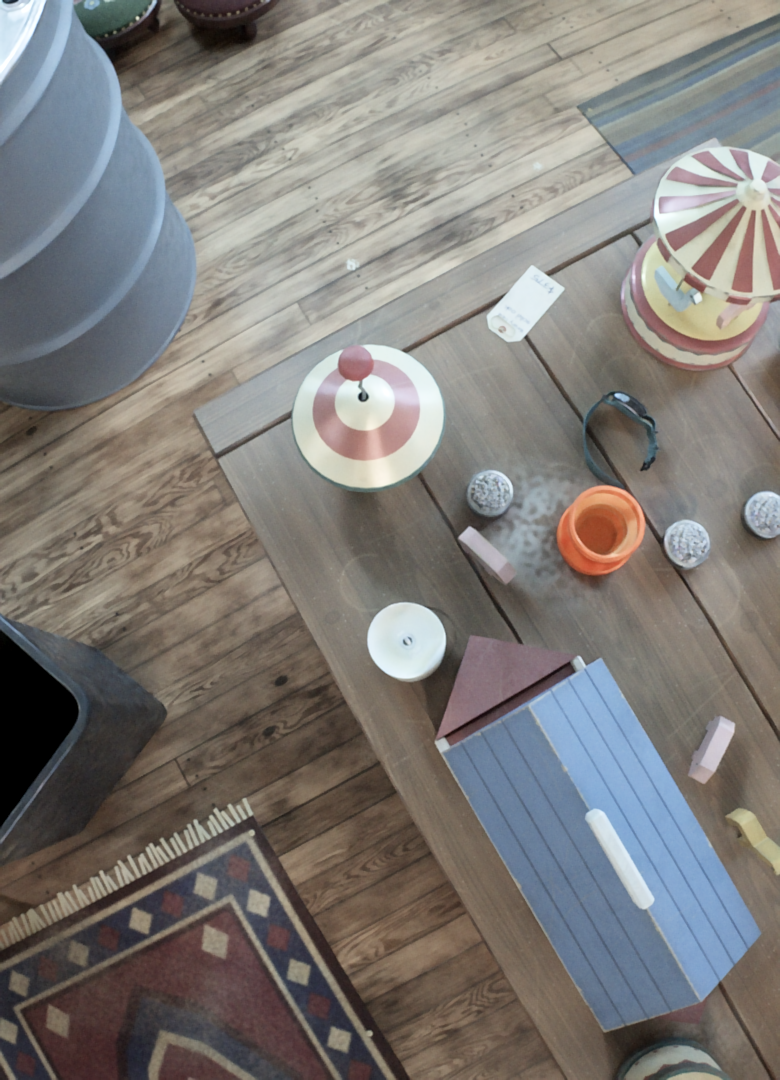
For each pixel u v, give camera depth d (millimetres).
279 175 1952
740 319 925
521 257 1027
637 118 1917
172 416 1832
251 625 1717
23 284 1383
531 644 922
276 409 1004
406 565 952
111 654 1724
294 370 1014
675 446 960
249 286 1889
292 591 955
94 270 1490
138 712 1490
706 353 936
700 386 974
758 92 1916
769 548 925
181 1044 1532
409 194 1914
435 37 2018
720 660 902
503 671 869
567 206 1879
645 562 933
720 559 927
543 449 970
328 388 872
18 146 1150
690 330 926
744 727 884
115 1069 1526
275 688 1685
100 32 1932
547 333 1002
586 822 696
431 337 1015
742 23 1975
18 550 1790
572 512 872
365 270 1876
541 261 1024
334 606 948
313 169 1948
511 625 930
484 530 954
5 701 1550
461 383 995
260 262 1901
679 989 658
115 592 1753
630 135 1907
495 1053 1493
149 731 1623
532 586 936
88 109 1275
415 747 907
